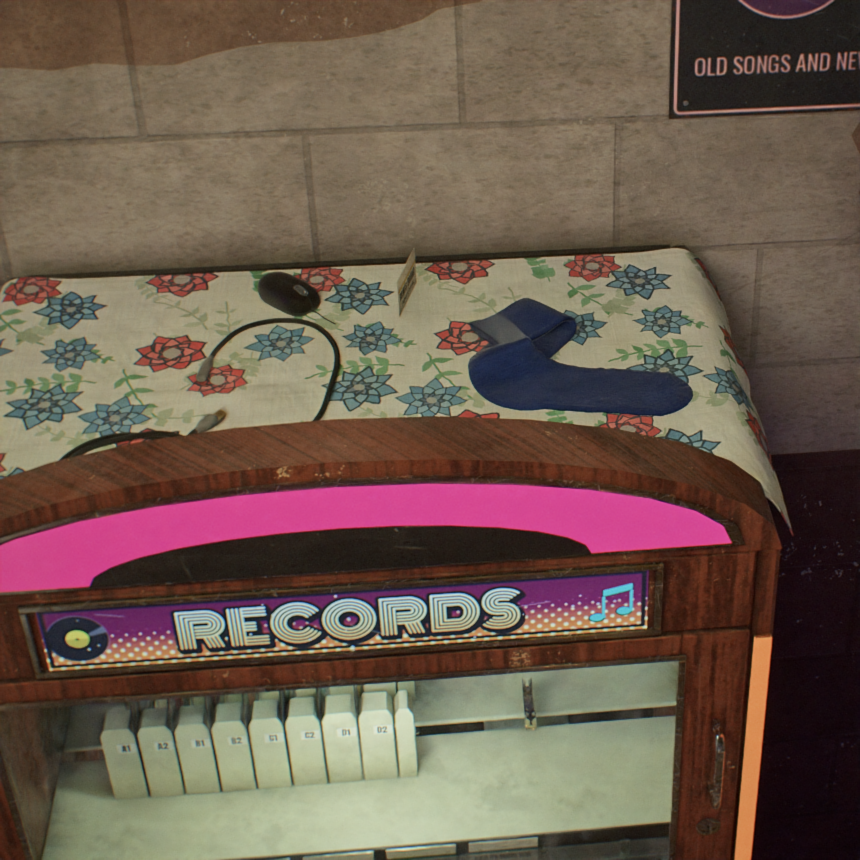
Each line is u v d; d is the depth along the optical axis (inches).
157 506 60.76
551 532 63.87
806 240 88.94
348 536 62.61
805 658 107.20
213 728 79.70
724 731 71.86
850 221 88.62
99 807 81.26
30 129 79.55
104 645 64.52
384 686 86.96
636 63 81.77
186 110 80.07
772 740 111.30
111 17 76.91
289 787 82.66
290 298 79.51
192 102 79.87
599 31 80.55
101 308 80.12
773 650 106.39
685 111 83.52
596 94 82.44
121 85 78.90
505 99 81.95
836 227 88.72
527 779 83.47
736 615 68.05
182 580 62.80
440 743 85.38
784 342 92.59
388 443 62.09
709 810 74.75
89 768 83.35
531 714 86.00
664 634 68.26
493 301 81.32
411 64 80.25
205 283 82.25
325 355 77.06
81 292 81.31
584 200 85.78
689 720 71.16
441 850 77.10
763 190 86.83
